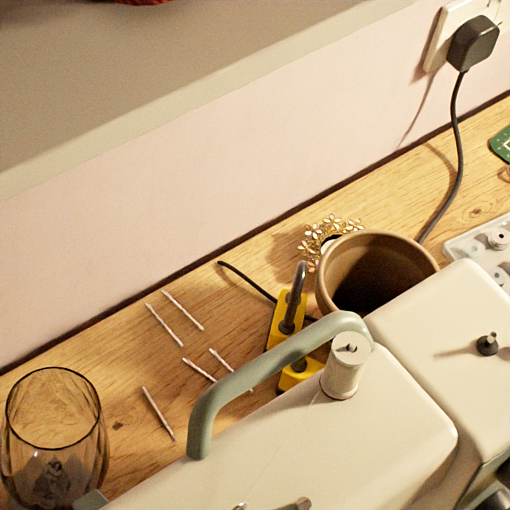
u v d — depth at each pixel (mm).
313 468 786
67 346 1127
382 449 800
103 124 551
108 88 563
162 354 1134
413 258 1123
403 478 795
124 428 1087
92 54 574
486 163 1318
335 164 1271
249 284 1191
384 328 854
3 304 1054
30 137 541
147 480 773
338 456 793
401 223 1257
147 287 1203
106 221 1063
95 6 592
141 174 1043
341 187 1321
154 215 1108
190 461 780
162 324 1151
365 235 1118
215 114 1049
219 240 1228
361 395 821
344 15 612
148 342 1140
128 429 1087
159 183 1073
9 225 973
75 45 576
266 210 1246
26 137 541
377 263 1140
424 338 853
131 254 1134
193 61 579
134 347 1135
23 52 569
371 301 1169
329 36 617
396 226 1254
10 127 543
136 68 572
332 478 784
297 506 763
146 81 569
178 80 571
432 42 1201
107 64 572
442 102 1328
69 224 1028
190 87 572
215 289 1183
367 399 820
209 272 1193
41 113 550
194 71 576
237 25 597
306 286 1198
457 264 896
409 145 1355
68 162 552
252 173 1169
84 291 1128
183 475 772
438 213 1263
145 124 570
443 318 865
